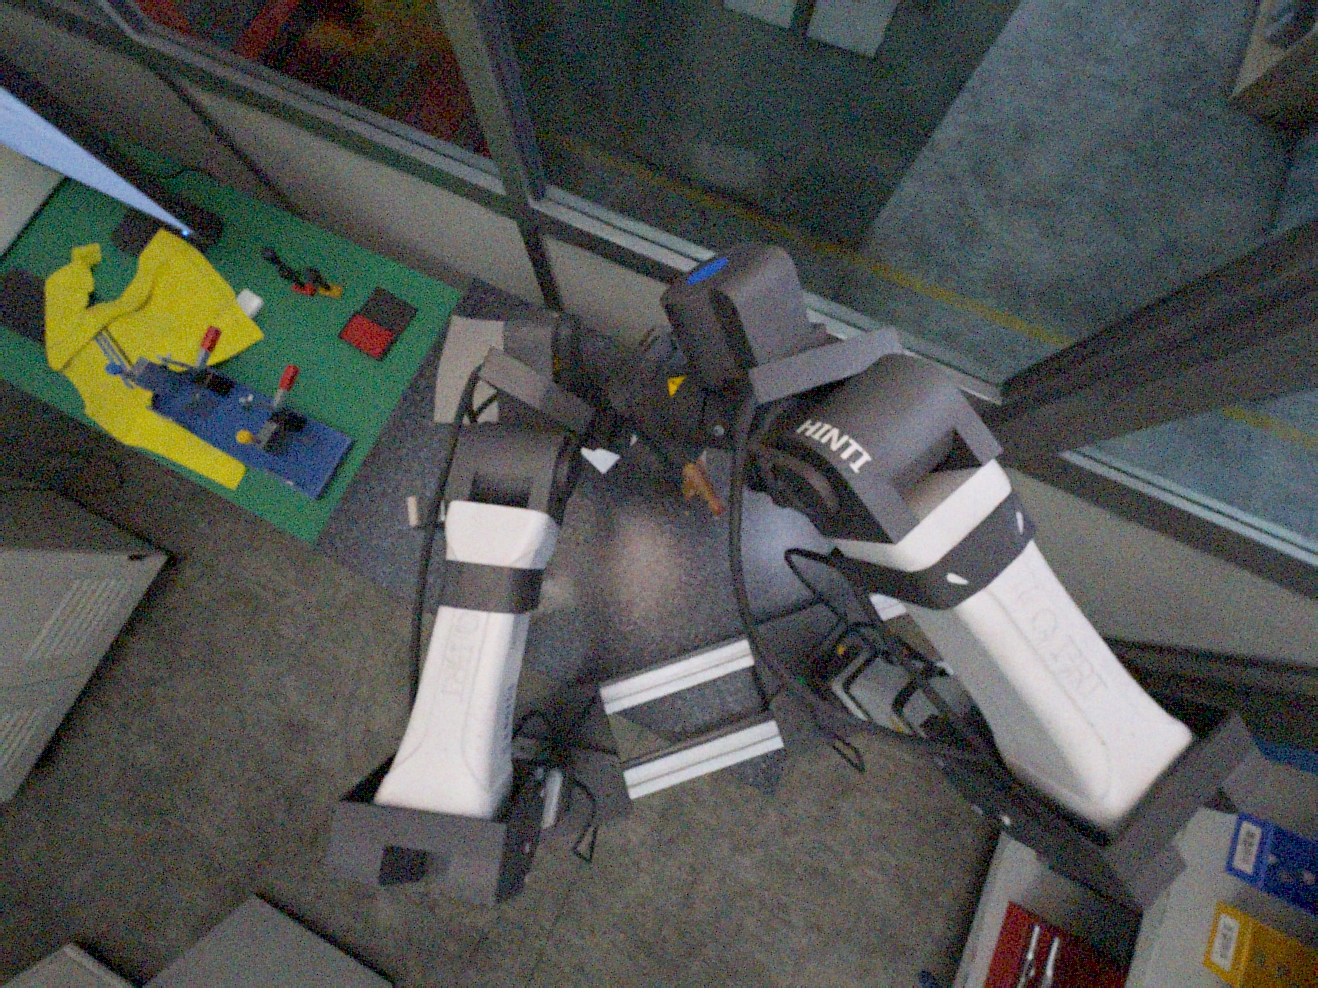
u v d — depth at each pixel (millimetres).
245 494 837
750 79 1385
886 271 1721
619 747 1447
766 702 677
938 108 1237
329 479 826
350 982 1270
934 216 1758
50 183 948
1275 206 1729
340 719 1483
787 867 1375
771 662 228
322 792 1445
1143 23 1894
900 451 176
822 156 1497
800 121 1429
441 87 1608
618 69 1543
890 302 1698
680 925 1355
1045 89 1849
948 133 1823
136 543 1477
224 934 1237
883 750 1426
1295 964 882
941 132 1825
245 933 1262
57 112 601
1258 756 186
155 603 1566
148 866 1420
